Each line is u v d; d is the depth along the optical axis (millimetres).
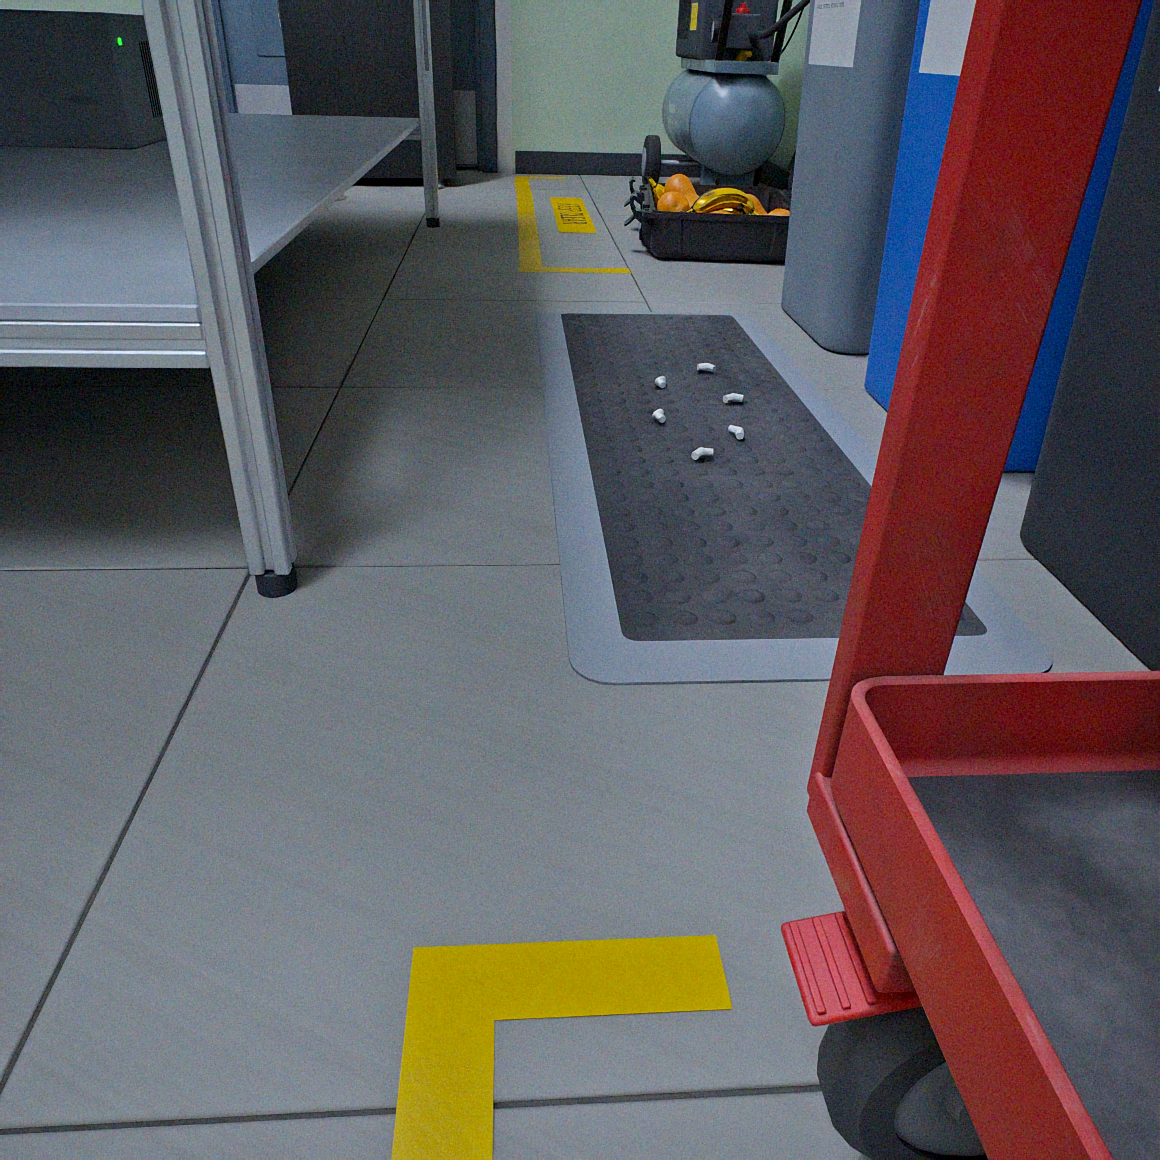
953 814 271
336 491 874
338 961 431
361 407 1074
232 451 642
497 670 633
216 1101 373
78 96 1299
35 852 483
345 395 1108
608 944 442
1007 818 270
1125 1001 219
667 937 447
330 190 1039
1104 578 698
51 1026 399
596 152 2992
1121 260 662
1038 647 671
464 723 583
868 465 950
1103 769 290
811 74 1325
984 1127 190
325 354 1248
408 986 421
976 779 284
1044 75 192
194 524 808
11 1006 407
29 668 621
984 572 772
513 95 2891
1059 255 212
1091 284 698
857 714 259
